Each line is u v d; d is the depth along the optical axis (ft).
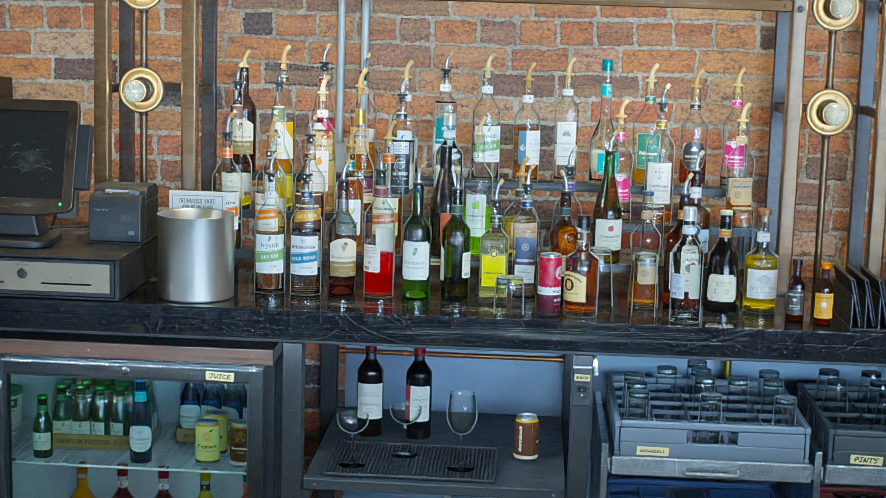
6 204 13.144
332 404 15.354
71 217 15.238
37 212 13.122
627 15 14.763
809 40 14.696
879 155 13.756
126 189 13.657
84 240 13.679
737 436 13.047
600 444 13.274
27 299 12.844
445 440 14.362
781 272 13.972
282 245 13.360
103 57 14.040
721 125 14.871
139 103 14.227
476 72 14.934
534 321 12.609
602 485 13.128
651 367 15.270
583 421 12.815
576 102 14.921
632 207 15.046
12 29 15.141
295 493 13.063
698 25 14.737
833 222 14.951
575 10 14.785
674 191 14.234
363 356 15.429
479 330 12.657
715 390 15.267
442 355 15.335
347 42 14.964
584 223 12.701
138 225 13.474
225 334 12.782
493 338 12.651
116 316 12.814
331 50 14.985
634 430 13.056
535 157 14.407
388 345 12.821
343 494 15.666
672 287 12.660
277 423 13.476
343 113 15.030
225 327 12.773
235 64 15.063
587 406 12.793
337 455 13.748
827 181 14.893
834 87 14.750
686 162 14.303
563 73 14.330
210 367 13.119
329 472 13.172
